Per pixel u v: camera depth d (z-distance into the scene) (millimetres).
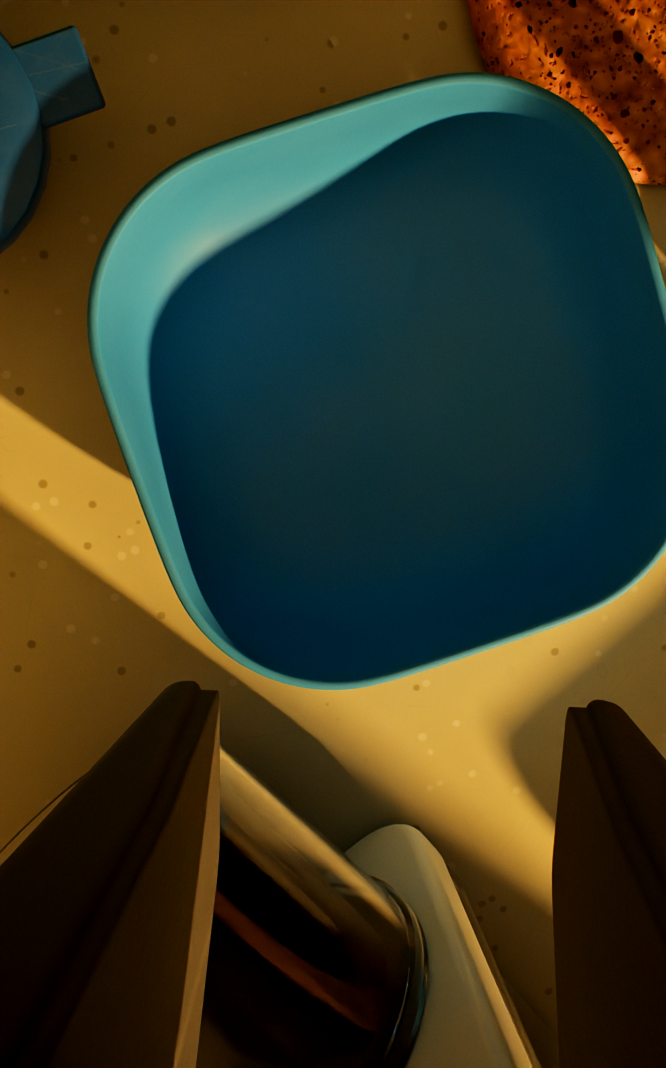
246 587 227
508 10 220
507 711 255
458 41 228
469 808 258
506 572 230
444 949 203
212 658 247
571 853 60
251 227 221
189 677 247
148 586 243
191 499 222
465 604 223
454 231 229
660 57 223
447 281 231
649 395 212
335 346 232
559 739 257
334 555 238
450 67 229
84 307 231
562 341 230
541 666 254
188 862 56
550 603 211
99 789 51
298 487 236
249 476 233
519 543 235
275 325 230
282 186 215
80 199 227
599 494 230
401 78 229
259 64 226
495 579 229
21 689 244
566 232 219
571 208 214
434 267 231
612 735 58
